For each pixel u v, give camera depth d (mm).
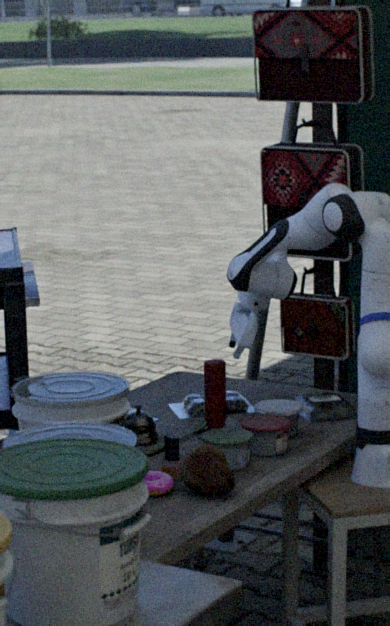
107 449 2260
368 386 3491
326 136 4067
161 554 2930
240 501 3228
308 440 3656
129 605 2198
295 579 3739
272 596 4223
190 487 3271
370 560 4460
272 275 3730
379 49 4083
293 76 3995
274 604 4159
